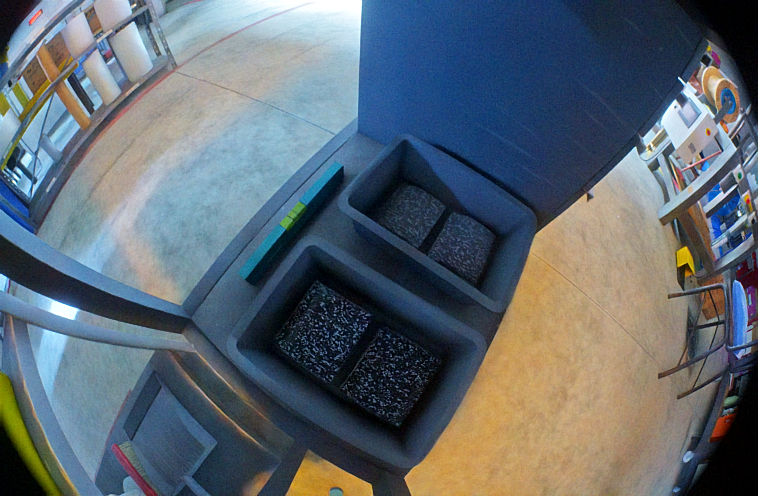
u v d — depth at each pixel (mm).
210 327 406
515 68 274
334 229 501
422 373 320
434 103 421
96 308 192
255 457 328
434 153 455
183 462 288
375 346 350
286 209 515
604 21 122
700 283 602
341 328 342
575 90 233
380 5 300
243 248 482
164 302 362
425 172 503
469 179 447
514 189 458
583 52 181
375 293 380
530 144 359
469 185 457
